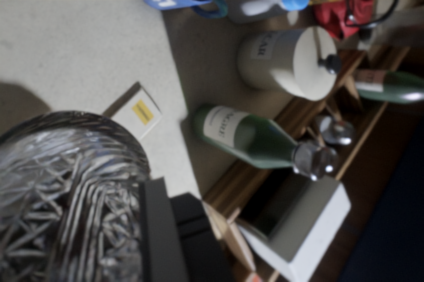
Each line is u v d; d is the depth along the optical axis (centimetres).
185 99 37.8
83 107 30.8
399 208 84.6
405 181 90.7
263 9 36.7
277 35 38.3
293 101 48.5
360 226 89.2
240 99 43.0
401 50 66.7
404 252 74.8
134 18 34.2
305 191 35.9
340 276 76.5
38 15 28.7
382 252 76.9
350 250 84.7
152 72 35.3
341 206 34.9
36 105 28.4
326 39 37.3
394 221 82.1
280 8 35.6
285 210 34.2
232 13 40.9
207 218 5.7
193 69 38.6
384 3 68.9
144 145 34.4
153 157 35.0
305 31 35.2
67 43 30.1
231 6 40.5
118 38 33.1
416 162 94.5
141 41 34.6
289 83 35.4
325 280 80.9
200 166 38.7
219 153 40.6
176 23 37.3
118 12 33.2
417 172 91.5
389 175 99.4
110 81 32.4
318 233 32.2
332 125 47.4
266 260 36.8
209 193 38.7
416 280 69.0
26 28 28.1
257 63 39.0
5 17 27.2
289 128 43.1
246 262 36.7
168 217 5.3
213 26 40.6
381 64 65.4
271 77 37.5
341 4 46.9
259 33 42.1
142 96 33.9
